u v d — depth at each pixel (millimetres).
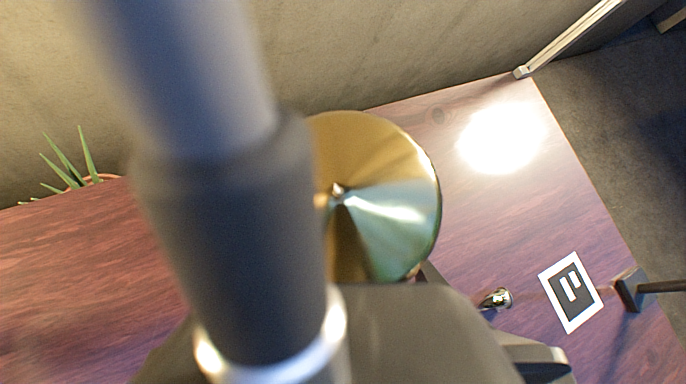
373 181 107
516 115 640
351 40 1028
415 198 113
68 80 721
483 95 630
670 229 1988
